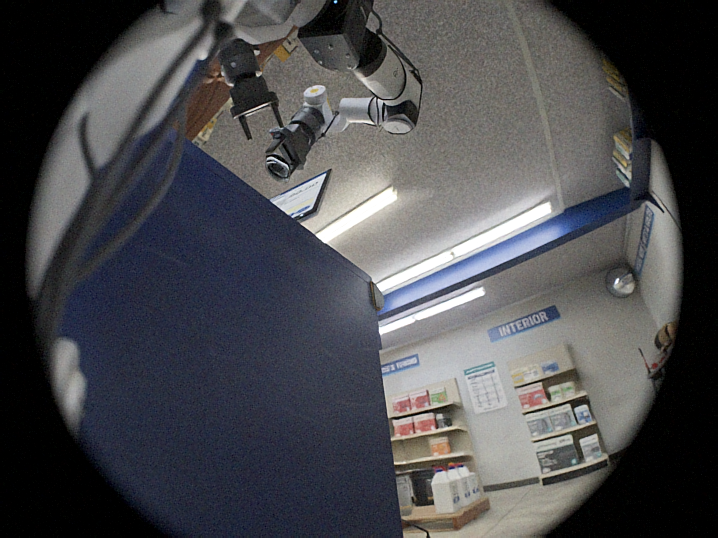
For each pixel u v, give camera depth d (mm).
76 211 111
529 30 1703
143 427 247
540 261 3990
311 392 450
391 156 2490
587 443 3071
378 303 777
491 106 2173
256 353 398
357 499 421
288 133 714
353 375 559
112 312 268
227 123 2122
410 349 5827
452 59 1883
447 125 2292
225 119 2095
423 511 2440
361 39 494
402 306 4020
